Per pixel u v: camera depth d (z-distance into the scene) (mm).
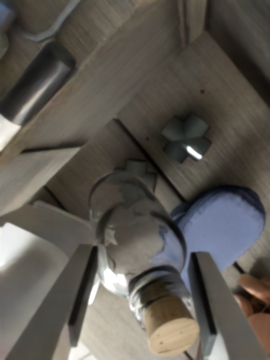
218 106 266
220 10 248
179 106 275
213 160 280
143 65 418
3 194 468
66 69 121
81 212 332
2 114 128
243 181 277
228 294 70
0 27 122
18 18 133
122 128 297
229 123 268
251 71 287
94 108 416
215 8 254
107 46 131
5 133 135
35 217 300
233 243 184
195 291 77
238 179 278
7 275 227
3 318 191
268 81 268
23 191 558
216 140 274
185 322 63
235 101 261
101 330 368
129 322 354
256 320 211
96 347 378
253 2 183
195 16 288
